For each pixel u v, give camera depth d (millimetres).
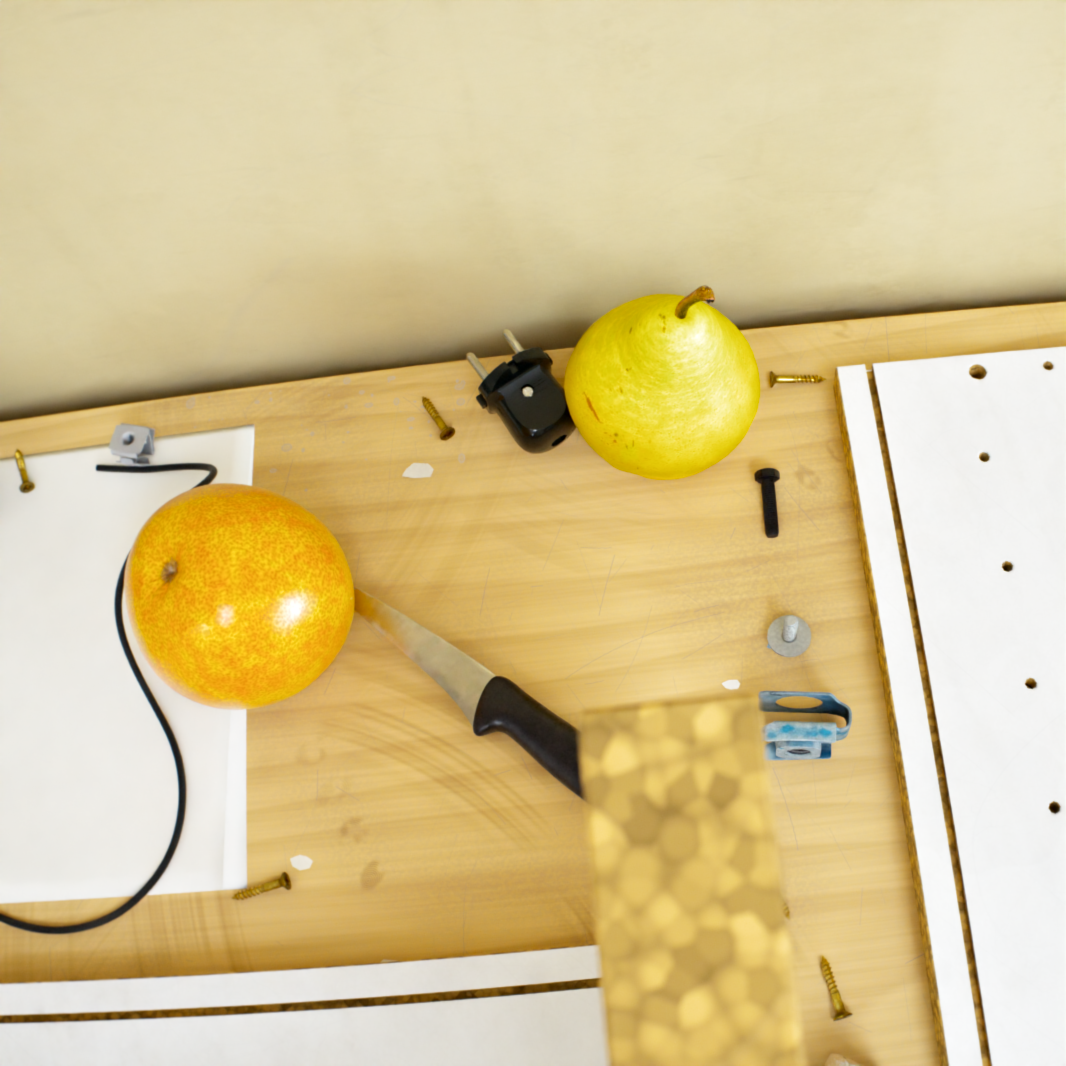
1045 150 514
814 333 588
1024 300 620
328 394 578
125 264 508
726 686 525
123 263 507
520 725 504
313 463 565
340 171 477
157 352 571
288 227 503
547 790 510
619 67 446
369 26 411
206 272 522
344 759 514
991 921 471
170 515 468
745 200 526
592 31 428
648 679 527
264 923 489
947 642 513
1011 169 524
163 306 539
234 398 578
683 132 483
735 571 544
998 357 562
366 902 492
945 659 510
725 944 119
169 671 464
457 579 544
